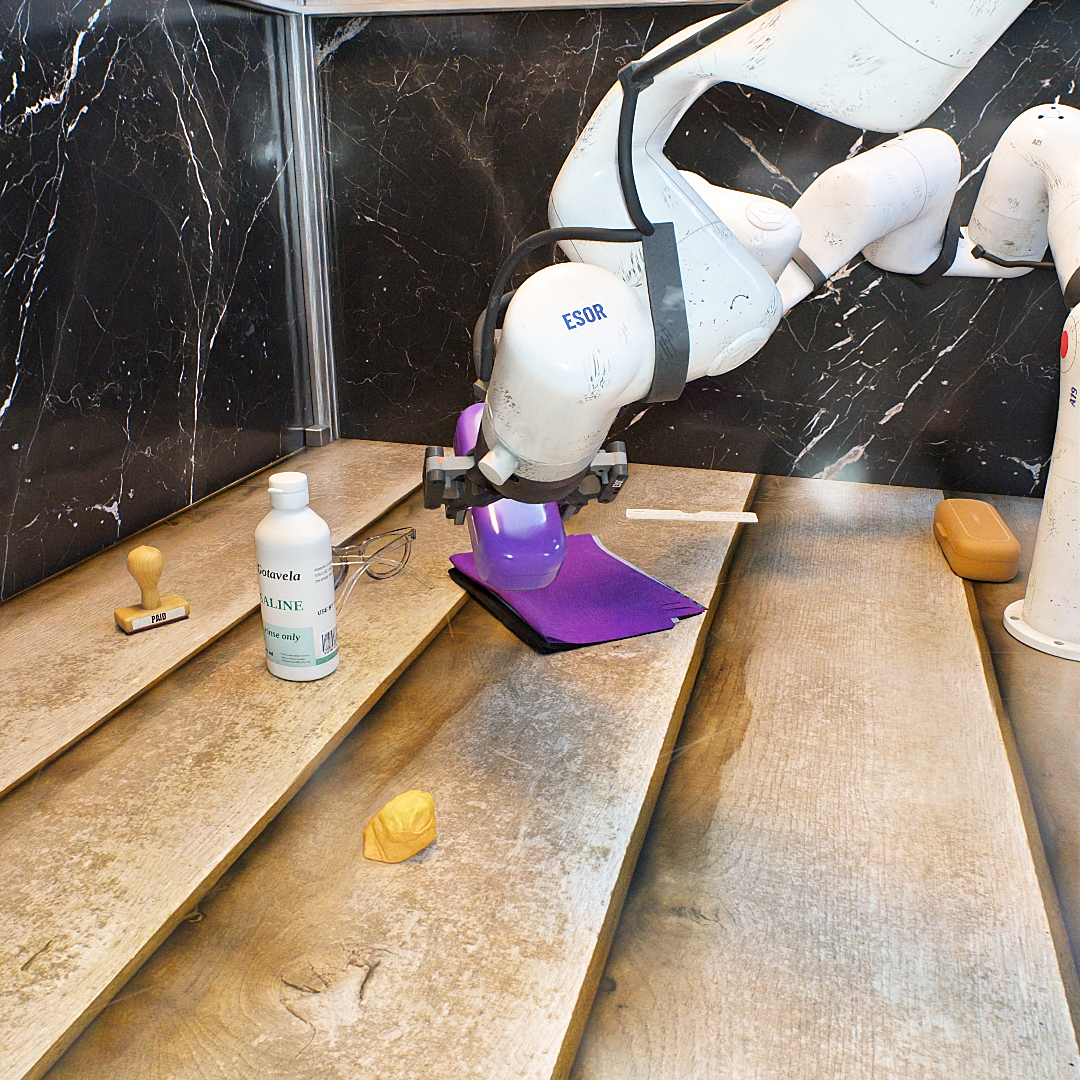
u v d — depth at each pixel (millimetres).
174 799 701
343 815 685
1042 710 822
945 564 1119
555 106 1349
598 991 542
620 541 1180
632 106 479
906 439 1364
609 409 534
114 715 806
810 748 767
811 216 1026
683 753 760
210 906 601
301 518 822
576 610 968
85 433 1100
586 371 497
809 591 1046
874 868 637
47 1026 518
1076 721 806
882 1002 536
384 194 1455
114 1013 526
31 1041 509
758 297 524
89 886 617
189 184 1225
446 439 1556
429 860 642
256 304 1391
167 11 1155
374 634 946
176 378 1241
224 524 1226
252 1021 522
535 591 1009
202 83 1229
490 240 1434
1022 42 1179
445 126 1399
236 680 861
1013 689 855
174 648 917
